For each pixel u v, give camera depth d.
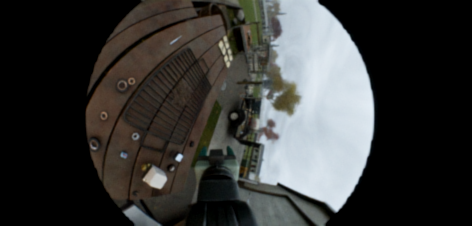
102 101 0.109
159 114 0.358
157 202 0.712
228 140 3.545
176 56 0.373
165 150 0.398
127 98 0.206
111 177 0.104
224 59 0.898
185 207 1.246
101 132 0.106
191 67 0.509
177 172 0.468
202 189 0.093
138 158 0.249
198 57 0.546
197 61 0.535
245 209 0.060
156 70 0.302
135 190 0.190
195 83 0.574
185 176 0.536
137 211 0.132
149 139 0.310
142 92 0.264
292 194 3.762
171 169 0.422
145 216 0.155
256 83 3.494
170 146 0.429
